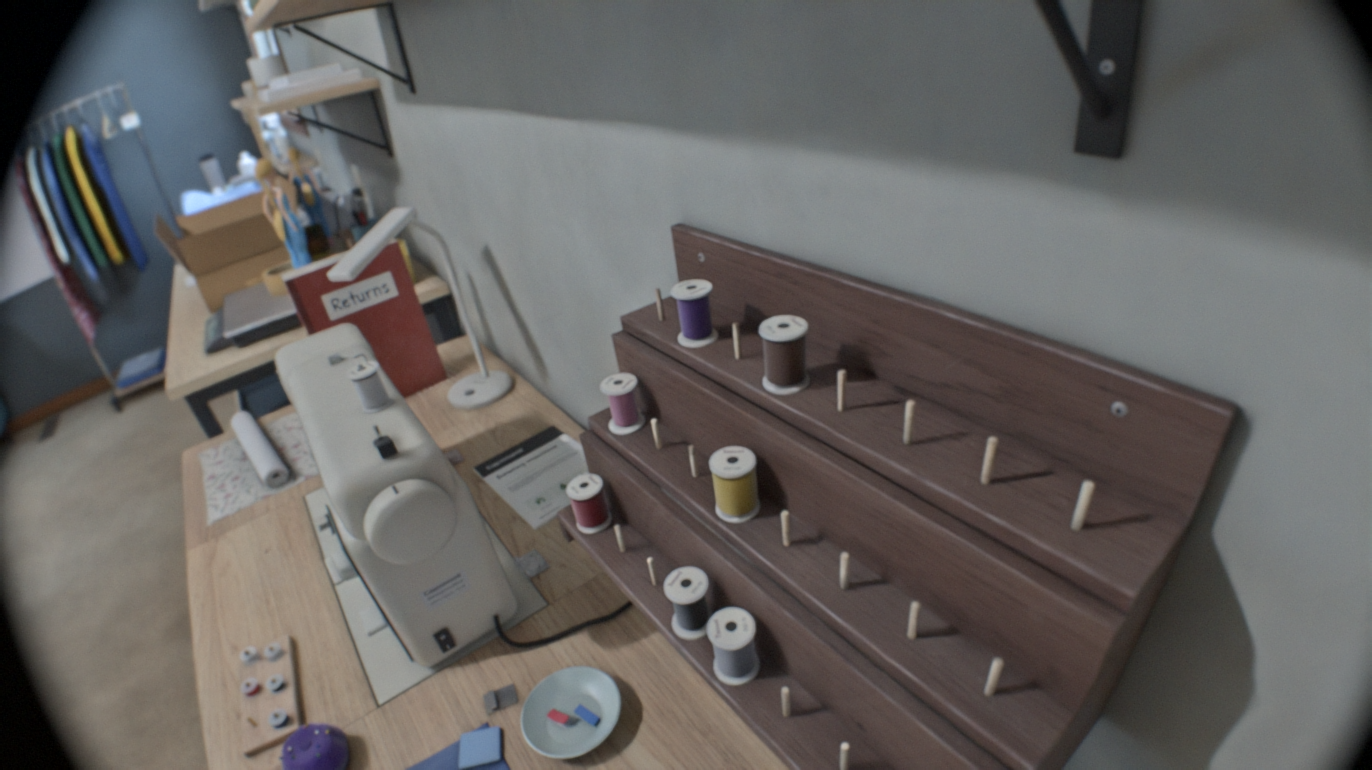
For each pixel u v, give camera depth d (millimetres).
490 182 937
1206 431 282
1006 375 362
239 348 1245
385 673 690
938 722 334
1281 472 271
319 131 2110
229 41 3008
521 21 661
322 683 683
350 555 585
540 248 887
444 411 1157
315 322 1054
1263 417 270
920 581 373
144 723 1440
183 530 2110
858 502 389
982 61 308
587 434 598
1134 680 388
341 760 581
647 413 589
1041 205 318
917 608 348
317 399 689
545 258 887
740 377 465
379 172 1547
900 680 354
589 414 1020
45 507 2307
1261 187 235
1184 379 294
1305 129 213
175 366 1214
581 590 769
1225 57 225
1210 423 279
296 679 689
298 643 734
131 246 2762
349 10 935
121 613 1780
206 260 1396
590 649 697
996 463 358
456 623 682
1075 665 301
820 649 390
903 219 390
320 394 699
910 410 366
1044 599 301
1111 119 267
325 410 667
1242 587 307
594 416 597
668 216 597
